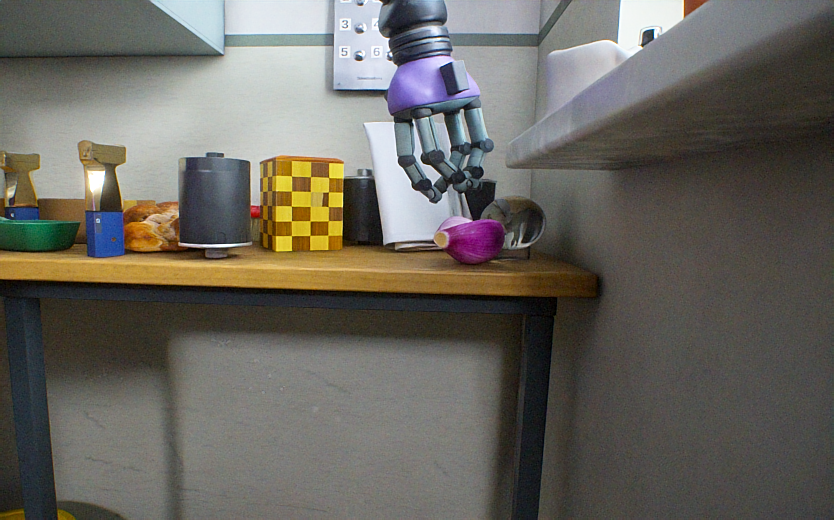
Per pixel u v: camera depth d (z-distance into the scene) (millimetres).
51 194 864
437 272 478
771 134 216
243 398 891
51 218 681
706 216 300
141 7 609
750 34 112
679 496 316
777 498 230
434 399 869
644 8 445
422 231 639
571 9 603
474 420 870
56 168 857
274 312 866
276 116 823
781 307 233
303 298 519
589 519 477
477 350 853
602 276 472
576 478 522
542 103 744
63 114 844
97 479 931
